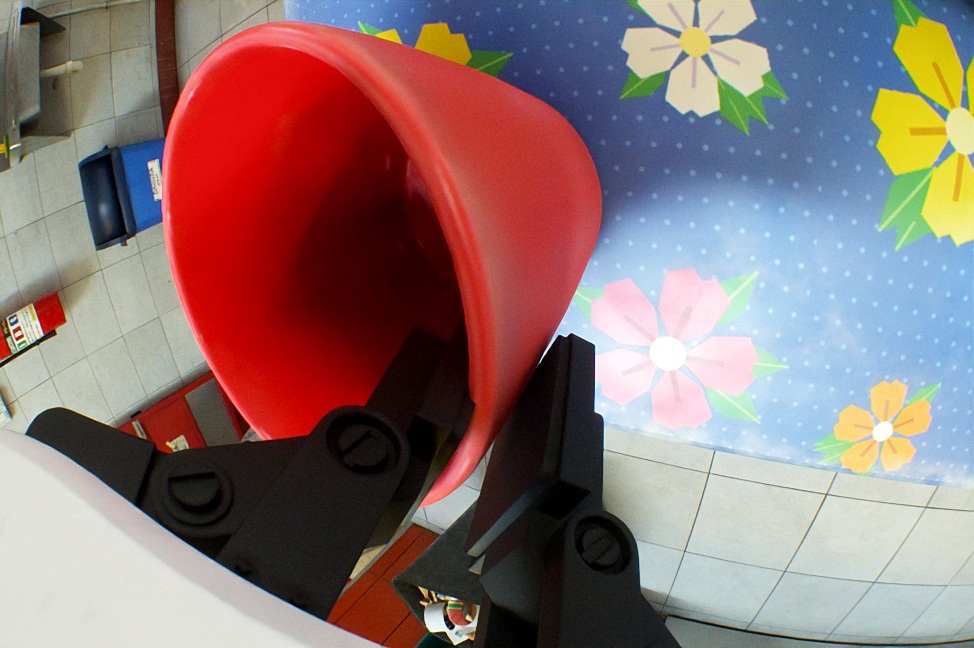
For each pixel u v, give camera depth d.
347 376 0.138
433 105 0.057
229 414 2.027
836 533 0.858
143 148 1.264
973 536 0.587
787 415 0.134
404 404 0.069
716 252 0.129
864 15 0.072
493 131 0.069
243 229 0.126
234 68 0.074
